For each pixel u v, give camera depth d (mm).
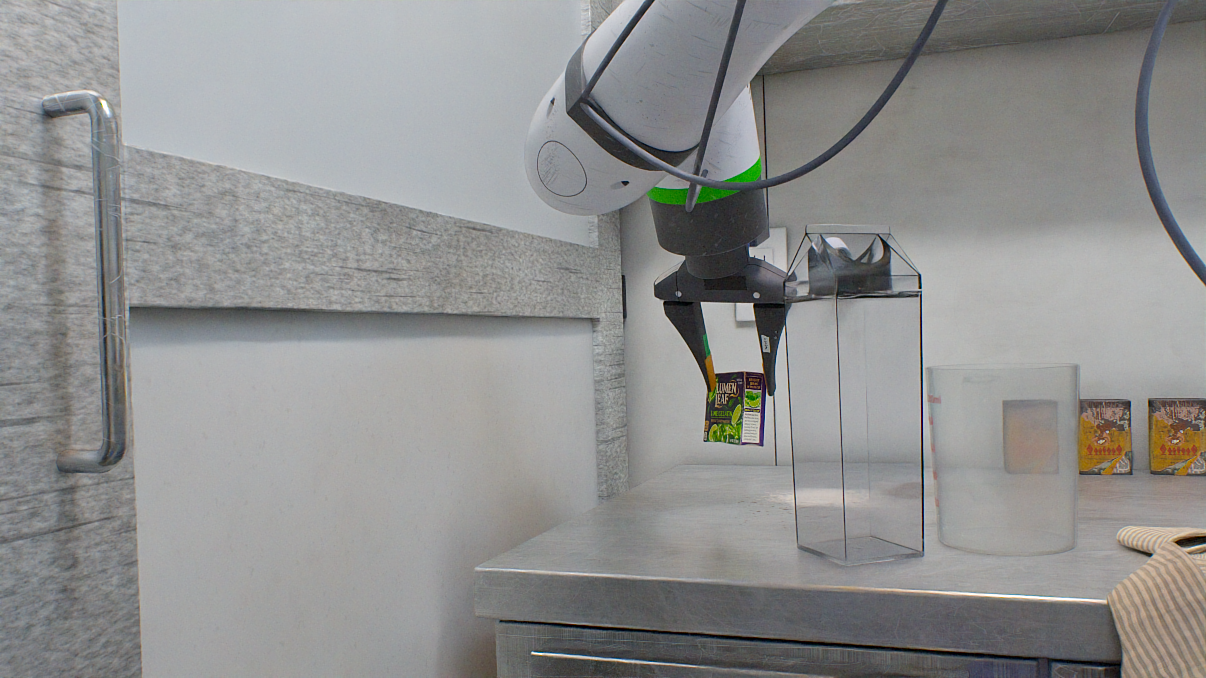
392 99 822
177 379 584
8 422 466
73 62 507
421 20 871
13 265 471
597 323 1254
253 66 658
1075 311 1161
